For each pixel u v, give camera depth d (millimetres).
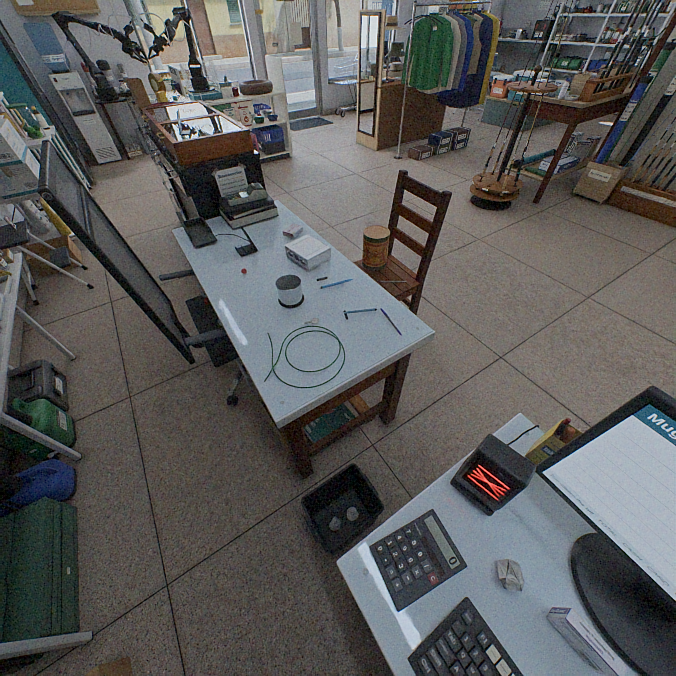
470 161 4057
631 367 1762
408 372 1773
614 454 431
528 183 3536
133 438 1538
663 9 4667
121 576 1164
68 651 1030
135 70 4162
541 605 528
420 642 501
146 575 1164
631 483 428
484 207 3126
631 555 477
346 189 3537
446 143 4216
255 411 1625
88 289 2372
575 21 5729
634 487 426
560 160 3167
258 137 4115
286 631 1051
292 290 1002
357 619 1068
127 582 1151
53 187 730
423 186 1400
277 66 3655
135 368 1838
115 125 4394
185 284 2387
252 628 1058
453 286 2296
